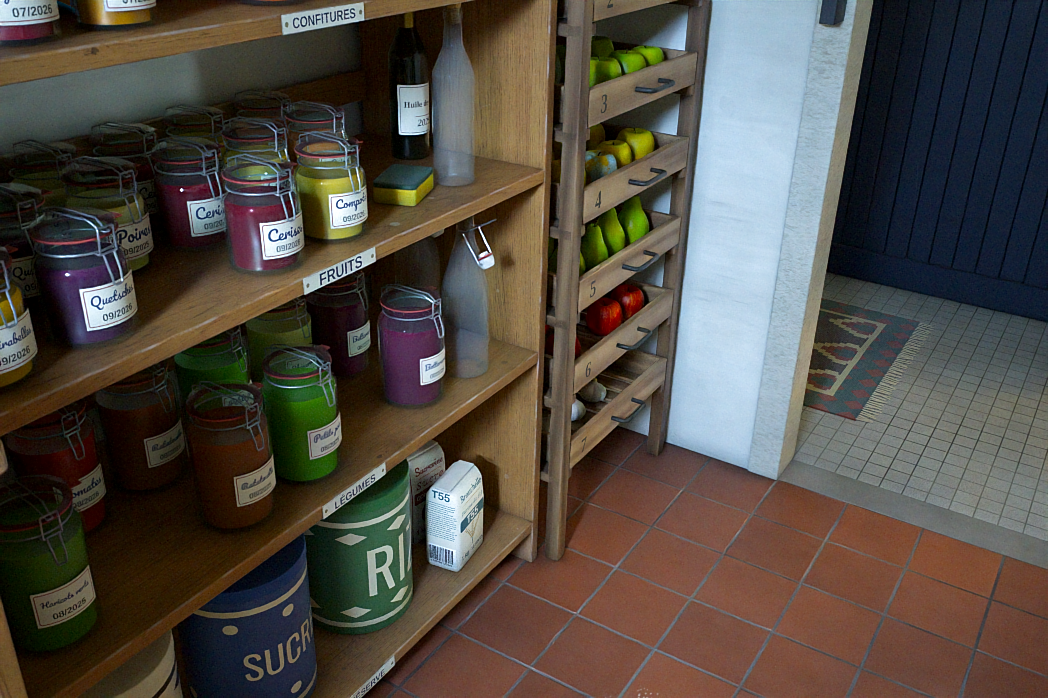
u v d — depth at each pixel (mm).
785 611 1854
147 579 1187
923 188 3094
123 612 1136
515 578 1918
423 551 1827
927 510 2152
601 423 1973
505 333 1772
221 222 1244
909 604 1880
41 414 922
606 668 1714
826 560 1991
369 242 1287
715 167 2043
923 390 2634
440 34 1608
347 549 1551
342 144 1237
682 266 2171
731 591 1900
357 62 1734
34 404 913
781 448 2201
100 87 1324
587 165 1779
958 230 3085
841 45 1814
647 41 2020
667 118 2060
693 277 2167
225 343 1380
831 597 1892
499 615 1825
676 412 2325
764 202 2015
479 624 1803
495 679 1685
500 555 1831
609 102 1640
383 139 1732
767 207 2015
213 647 1375
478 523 1805
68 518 1043
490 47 1567
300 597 1422
